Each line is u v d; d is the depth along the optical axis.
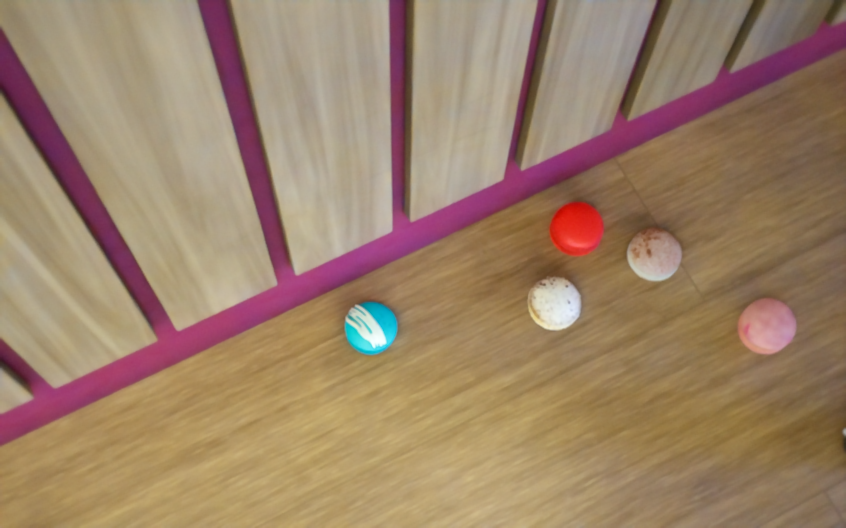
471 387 0.990
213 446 0.970
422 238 1.010
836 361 1.001
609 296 1.019
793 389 0.992
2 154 0.583
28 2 0.495
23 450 0.966
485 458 0.969
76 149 0.611
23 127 0.577
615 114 0.937
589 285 1.023
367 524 0.949
